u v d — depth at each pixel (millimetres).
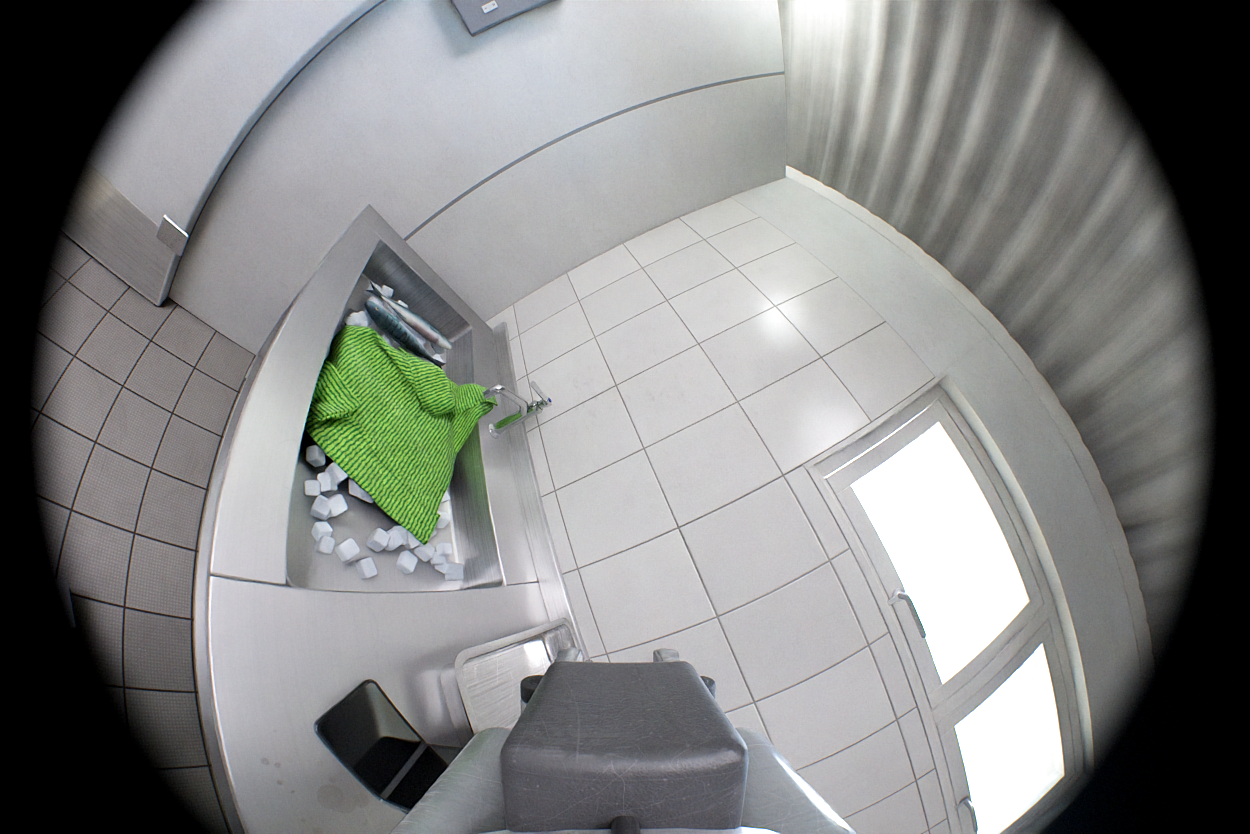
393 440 508
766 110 729
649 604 555
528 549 658
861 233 769
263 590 150
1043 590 250
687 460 660
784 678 412
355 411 432
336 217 578
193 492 360
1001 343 474
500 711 324
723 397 694
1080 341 247
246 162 290
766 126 784
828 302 706
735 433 650
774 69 593
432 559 482
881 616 397
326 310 365
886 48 330
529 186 782
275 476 216
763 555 529
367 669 207
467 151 623
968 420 487
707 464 642
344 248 435
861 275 708
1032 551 305
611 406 780
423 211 707
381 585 375
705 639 493
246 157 280
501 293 1065
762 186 1010
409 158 565
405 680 239
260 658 110
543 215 880
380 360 526
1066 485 279
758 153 878
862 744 287
